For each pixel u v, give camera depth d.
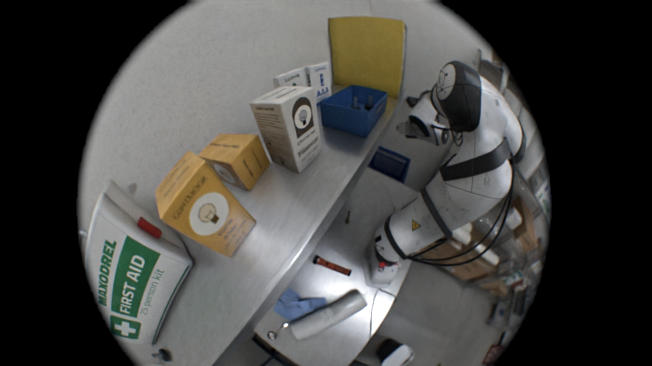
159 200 0.085
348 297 0.493
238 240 0.172
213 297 0.143
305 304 0.532
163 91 0.101
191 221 0.104
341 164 0.226
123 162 0.087
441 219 0.191
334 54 0.348
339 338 0.467
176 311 0.126
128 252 0.064
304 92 0.146
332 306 0.484
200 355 0.092
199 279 0.155
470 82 0.059
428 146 0.854
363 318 0.500
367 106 0.305
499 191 0.081
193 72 0.127
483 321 0.590
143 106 0.081
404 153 1.056
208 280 0.155
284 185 0.218
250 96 0.264
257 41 0.174
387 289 0.548
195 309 0.132
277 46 0.217
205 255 0.174
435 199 0.201
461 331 0.706
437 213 0.196
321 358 0.421
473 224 0.855
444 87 0.102
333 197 0.179
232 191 0.227
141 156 0.121
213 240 0.135
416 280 1.245
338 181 0.210
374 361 0.868
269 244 0.175
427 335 0.874
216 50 0.128
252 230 0.187
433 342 0.794
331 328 0.496
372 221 0.721
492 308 0.606
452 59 0.256
